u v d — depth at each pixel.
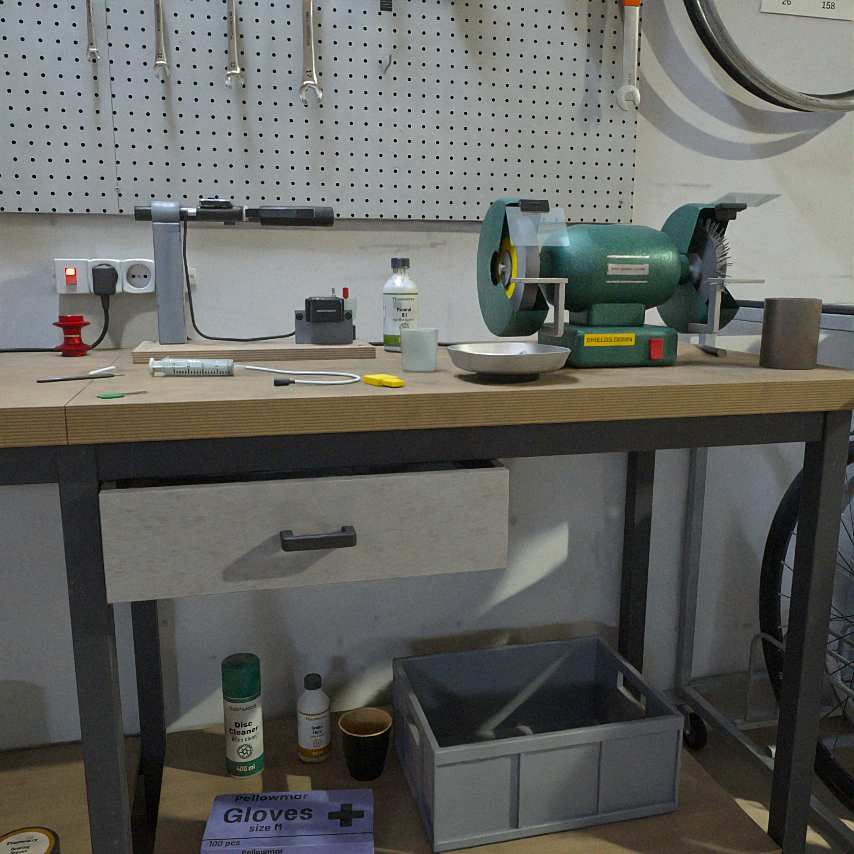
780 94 1.517
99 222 1.353
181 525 0.865
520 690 1.513
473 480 0.937
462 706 1.489
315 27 1.355
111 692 0.921
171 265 1.244
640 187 1.574
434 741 1.192
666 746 1.273
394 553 0.930
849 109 1.539
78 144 1.302
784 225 1.666
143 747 1.468
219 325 1.432
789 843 1.217
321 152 1.395
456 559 0.950
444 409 0.912
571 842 1.229
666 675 1.808
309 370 1.099
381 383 0.955
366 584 1.593
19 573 1.429
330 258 1.456
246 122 1.357
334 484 0.897
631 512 1.635
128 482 0.994
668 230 1.244
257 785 1.362
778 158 1.634
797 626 1.164
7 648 1.449
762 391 1.008
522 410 0.935
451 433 0.967
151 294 1.395
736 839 1.236
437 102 1.427
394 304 1.315
